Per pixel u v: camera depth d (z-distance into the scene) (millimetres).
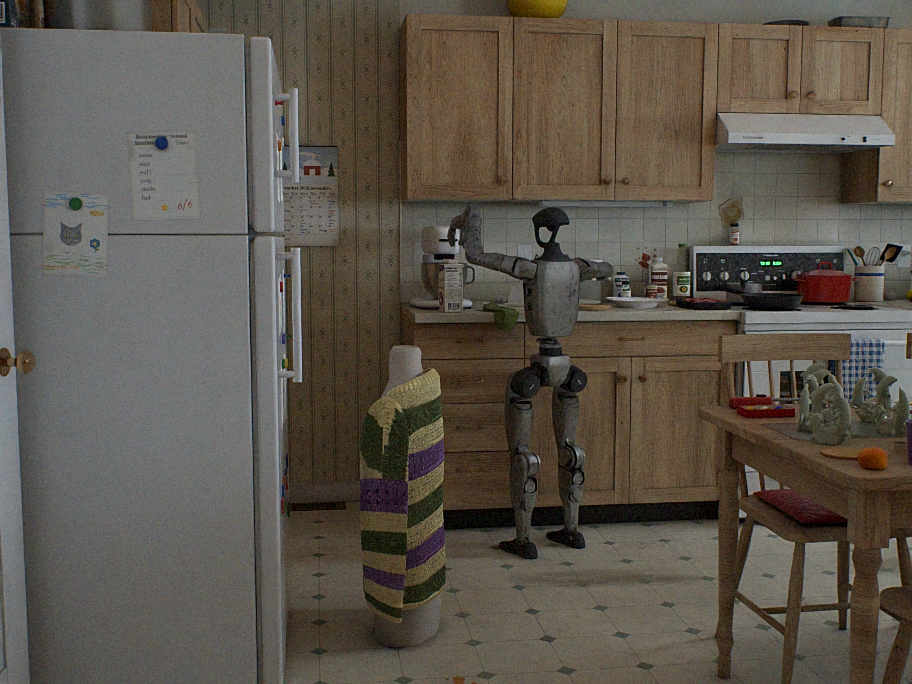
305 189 4525
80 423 2490
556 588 3531
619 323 4174
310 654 2974
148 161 2448
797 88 4464
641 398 4220
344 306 4610
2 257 2312
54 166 2420
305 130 4506
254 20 4428
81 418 2490
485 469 4160
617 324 4173
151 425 2514
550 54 4308
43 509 2500
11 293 2359
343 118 4523
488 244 4667
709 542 4063
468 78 4272
